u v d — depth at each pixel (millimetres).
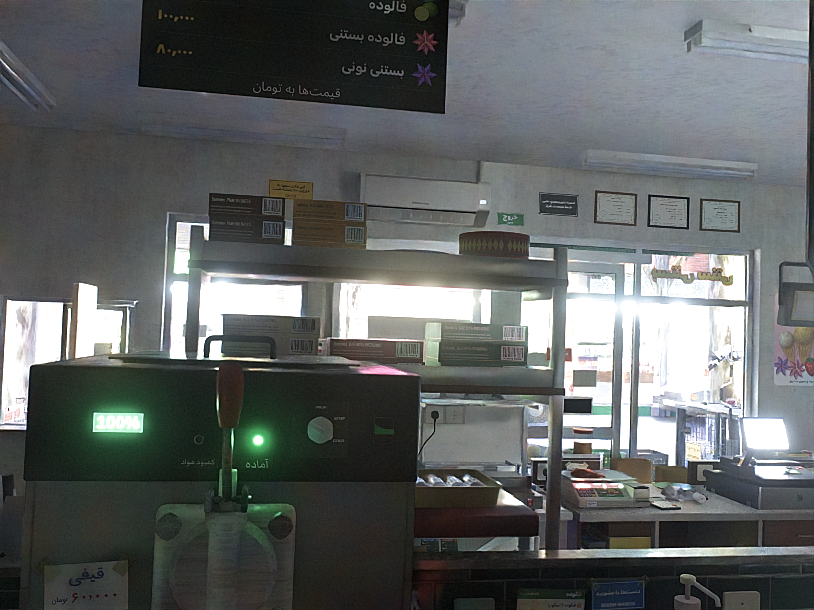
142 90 4003
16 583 1381
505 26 3002
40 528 940
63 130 4856
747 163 5077
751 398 5734
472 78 3624
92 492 953
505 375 1624
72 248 4842
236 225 1599
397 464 1010
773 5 2729
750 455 3547
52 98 4134
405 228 5229
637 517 3305
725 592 1622
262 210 1610
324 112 4282
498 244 1681
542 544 3255
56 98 4205
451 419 3710
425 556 1539
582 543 3377
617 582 1582
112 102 4242
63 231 4836
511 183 5375
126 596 955
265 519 960
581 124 4329
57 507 945
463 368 1608
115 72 3731
